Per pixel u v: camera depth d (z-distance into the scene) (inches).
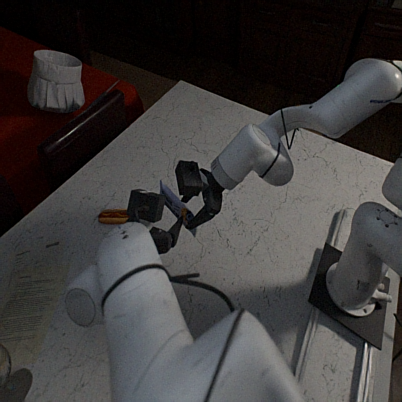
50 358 32.59
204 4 127.28
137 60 138.58
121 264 15.78
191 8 133.14
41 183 60.19
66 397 30.64
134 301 14.58
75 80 62.18
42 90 59.67
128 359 11.95
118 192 45.53
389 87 24.08
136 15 142.11
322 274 36.54
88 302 19.28
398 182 26.38
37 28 87.80
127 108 73.65
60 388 31.07
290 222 42.11
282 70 120.79
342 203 44.29
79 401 30.41
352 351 32.77
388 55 101.99
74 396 30.65
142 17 140.87
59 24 82.55
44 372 31.91
